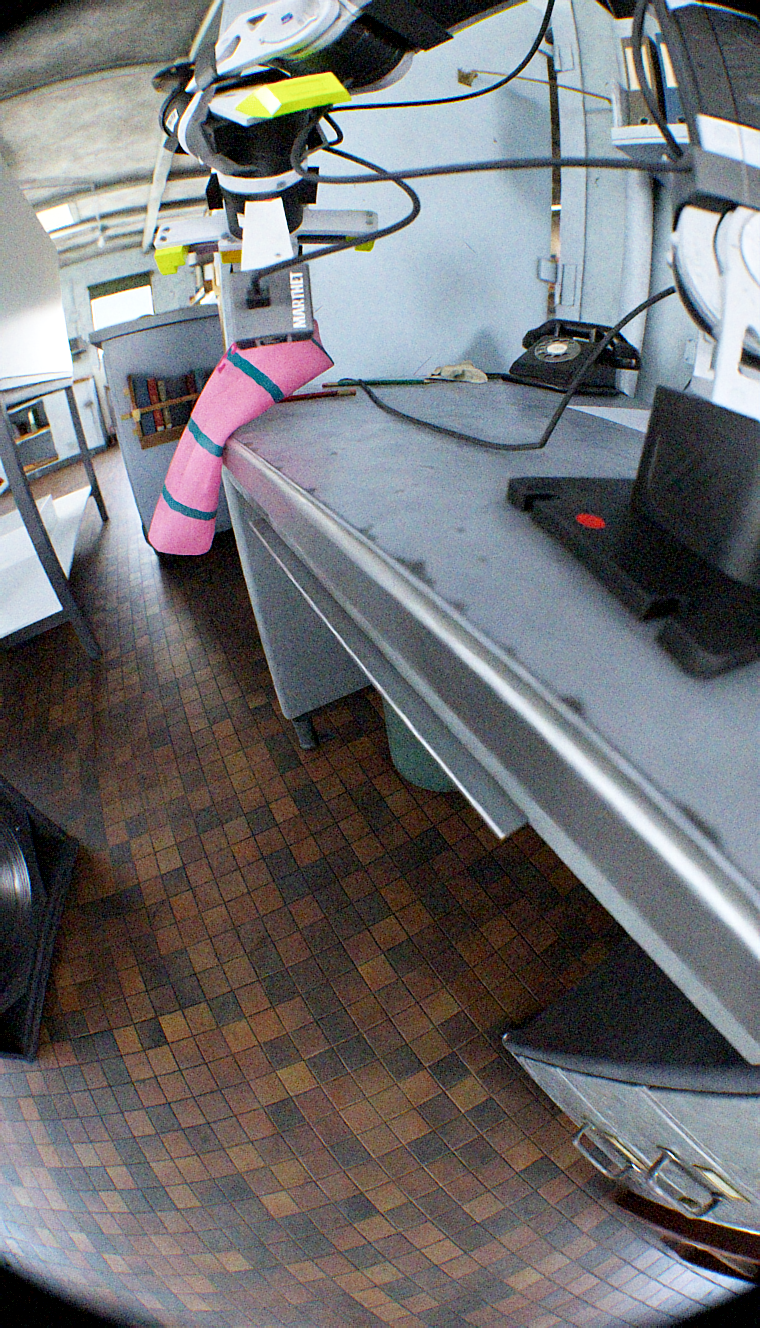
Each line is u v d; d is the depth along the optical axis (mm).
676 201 67
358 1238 186
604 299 659
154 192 1404
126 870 698
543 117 375
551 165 69
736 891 58
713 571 126
